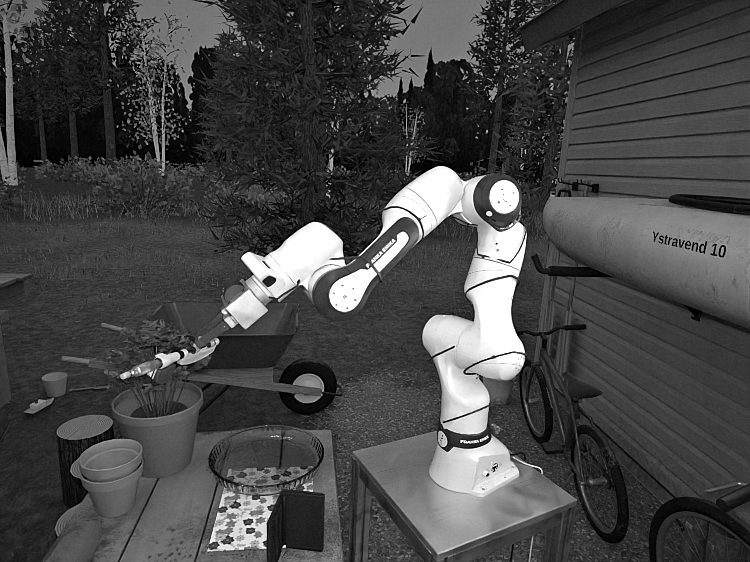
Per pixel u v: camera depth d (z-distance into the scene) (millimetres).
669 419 2456
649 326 2616
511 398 3620
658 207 1639
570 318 3273
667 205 1779
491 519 1050
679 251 1372
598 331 3079
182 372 1120
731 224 1300
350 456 2794
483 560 2084
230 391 3511
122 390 3440
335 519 1052
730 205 1349
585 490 2409
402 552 2107
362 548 1324
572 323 3258
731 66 2124
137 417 1170
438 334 1130
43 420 2998
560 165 3566
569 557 2121
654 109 2601
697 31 2314
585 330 3224
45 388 3277
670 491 2437
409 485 1152
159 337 1137
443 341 1116
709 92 2248
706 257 1280
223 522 1024
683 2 2401
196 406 1166
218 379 2917
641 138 2705
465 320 1130
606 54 3035
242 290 935
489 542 1016
